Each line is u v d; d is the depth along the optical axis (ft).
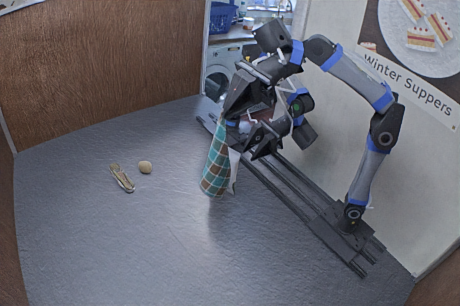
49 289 1.722
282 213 2.780
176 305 1.892
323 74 2.881
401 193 2.468
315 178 3.565
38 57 2.528
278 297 2.029
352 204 2.233
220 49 6.926
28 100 2.742
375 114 1.854
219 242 2.435
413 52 1.859
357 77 1.572
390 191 2.593
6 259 1.532
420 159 2.165
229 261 2.284
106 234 2.321
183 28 3.674
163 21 3.403
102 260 2.096
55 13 2.342
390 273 2.195
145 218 2.544
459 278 1.130
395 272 2.199
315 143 3.366
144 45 3.468
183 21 3.595
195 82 4.466
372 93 1.588
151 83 3.942
